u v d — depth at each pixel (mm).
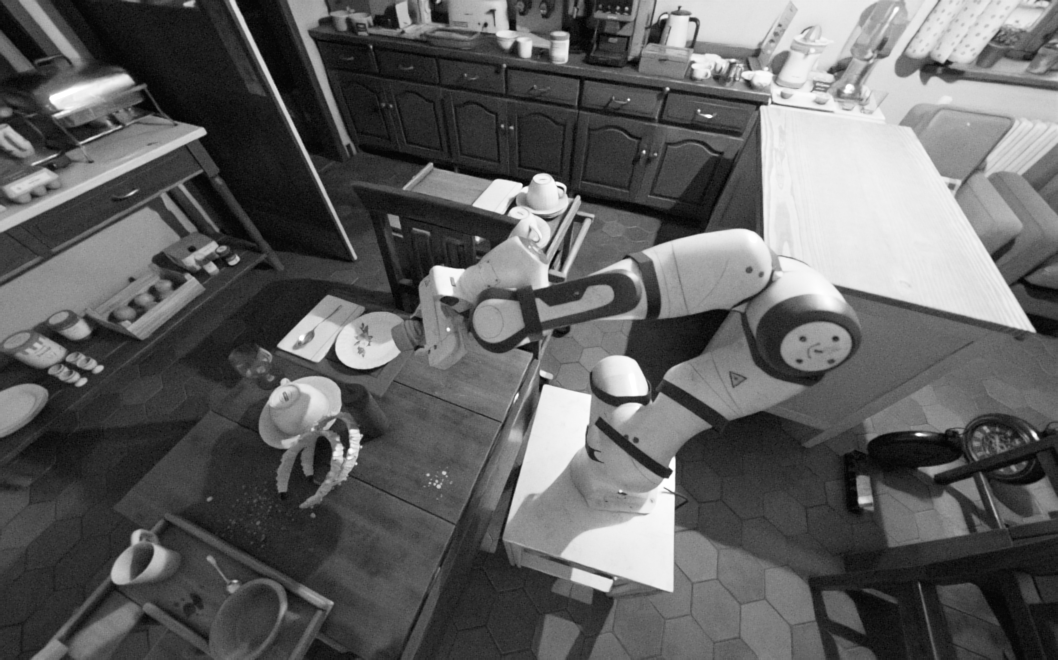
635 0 1874
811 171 1382
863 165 1414
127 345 1751
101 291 1927
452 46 2282
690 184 2364
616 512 883
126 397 1744
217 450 853
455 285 632
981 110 1751
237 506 779
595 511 884
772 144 1517
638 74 2032
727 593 1290
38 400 1526
